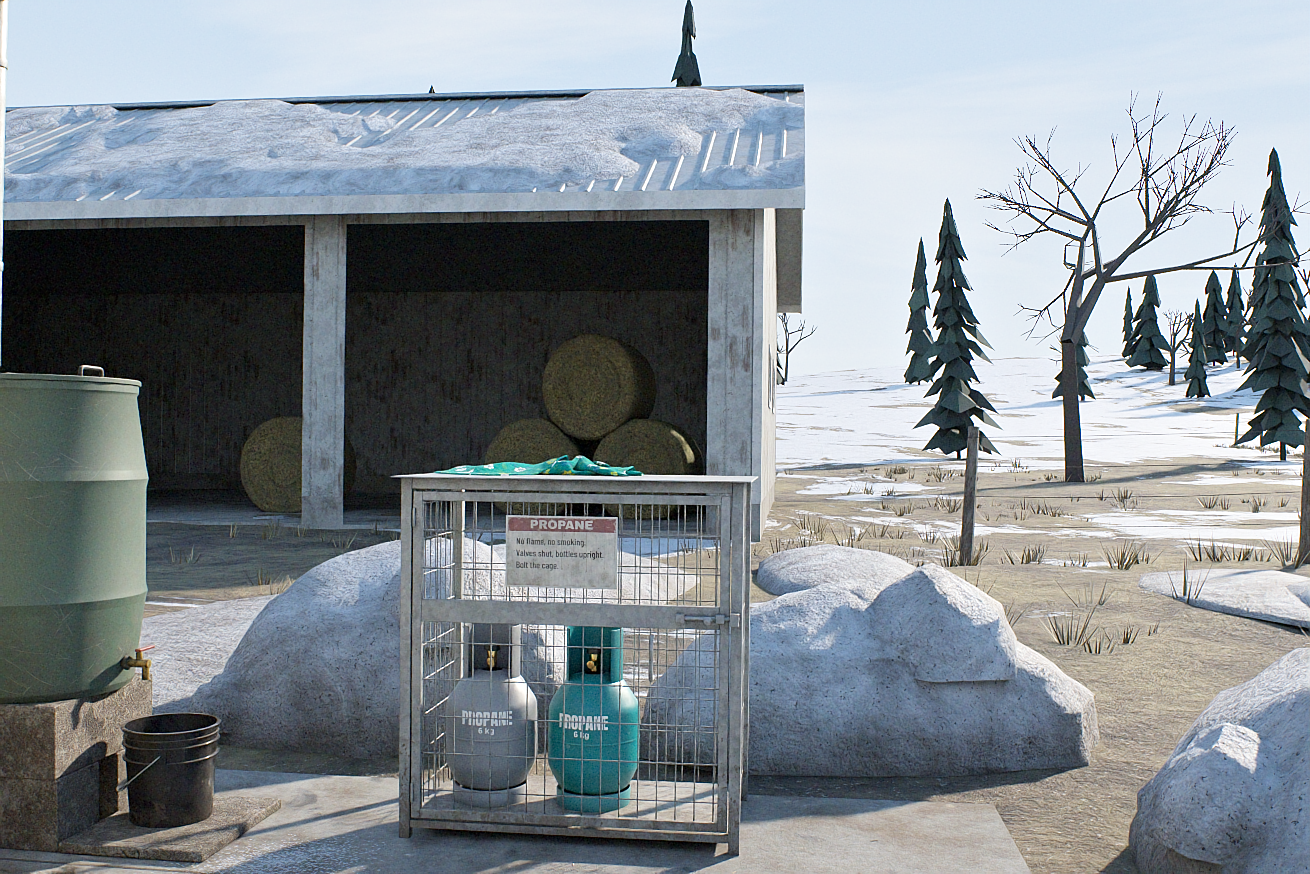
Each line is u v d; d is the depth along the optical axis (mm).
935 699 3981
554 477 3238
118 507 3207
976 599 4164
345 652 4198
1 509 3014
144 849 3006
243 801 3418
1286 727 2684
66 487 3080
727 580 3116
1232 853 2542
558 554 3164
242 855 3056
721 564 3118
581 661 3479
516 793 3191
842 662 4048
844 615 4222
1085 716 4230
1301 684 2788
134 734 3151
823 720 3950
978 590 4290
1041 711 4070
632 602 7558
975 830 3335
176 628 5932
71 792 3096
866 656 4058
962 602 4130
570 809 3329
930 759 3933
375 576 4486
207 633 5708
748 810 3507
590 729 3284
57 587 3069
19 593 3026
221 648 5322
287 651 4258
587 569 3155
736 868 3018
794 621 4211
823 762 3924
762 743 3945
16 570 3024
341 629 4249
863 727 3933
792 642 4116
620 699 3160
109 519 3178
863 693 3991
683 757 3940
